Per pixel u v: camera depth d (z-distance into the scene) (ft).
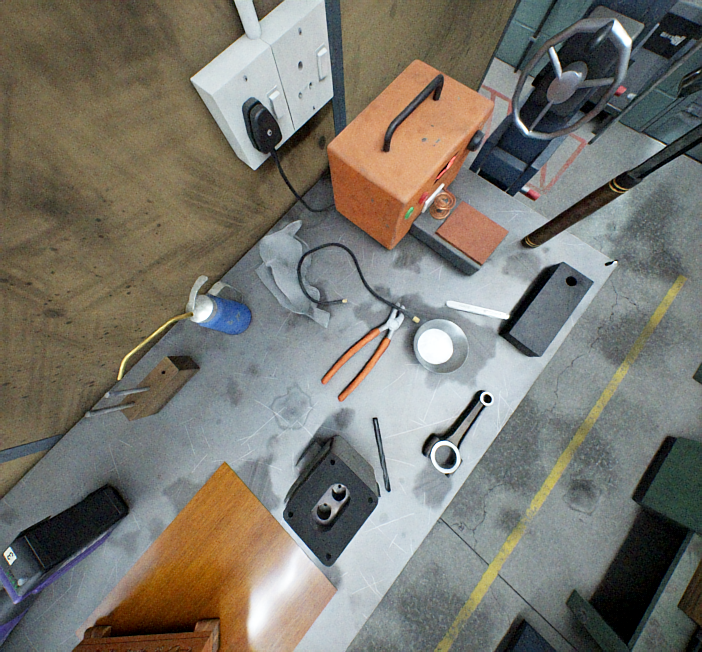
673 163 4.886
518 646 3.184
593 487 3.745
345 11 1.094
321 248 1.633
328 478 1.095
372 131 1.143
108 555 1.300
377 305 1.528
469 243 1.407
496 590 3.527
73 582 1.280
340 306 1.538
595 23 0.928
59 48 0.593
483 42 2.404
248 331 1.532
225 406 1.439
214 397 1.453
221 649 1.185
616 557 3.542
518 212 1.619
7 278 0.798
